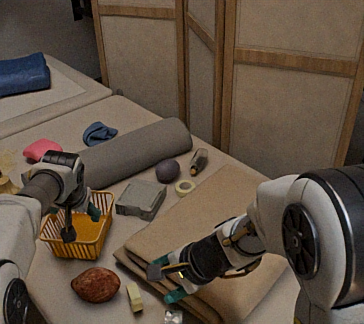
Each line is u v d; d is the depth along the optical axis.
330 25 1.096
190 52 1.653
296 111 1.289
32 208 0.465
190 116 1.856
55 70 1.789
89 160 1.073
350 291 0.223
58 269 0.871
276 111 1.315
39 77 1.575
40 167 0.591
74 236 0.705
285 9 1.115
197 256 0.586
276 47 1.190
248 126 1.386
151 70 1.840
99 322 0.763
